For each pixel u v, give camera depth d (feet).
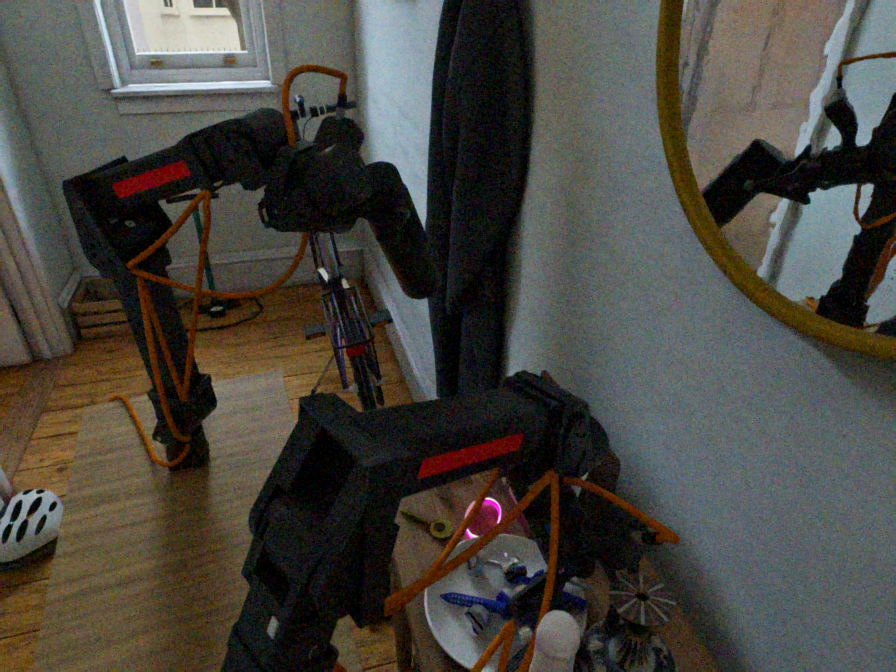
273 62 8.888
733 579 2.320
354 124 2.209
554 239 3.422
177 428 2.803
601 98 2.755
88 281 9.510
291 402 7.905
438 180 4.167
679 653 2.355
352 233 10.671
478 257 3.996
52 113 8.490
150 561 2.561
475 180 3.799
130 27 8.583
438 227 4.319
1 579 5.576
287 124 1.978
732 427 2.209
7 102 7.964
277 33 8.710
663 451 2.659
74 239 9.431
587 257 3.082
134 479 2.967
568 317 3.385
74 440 7.213
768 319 1.973
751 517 2.177
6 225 7.656
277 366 8.610
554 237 3.419
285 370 8.528
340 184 1.934
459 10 3.624
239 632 1.333
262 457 3.113
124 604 2.387
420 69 5.692
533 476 1.878
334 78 9.281
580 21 2.839
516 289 4.090
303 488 1.322
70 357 8.727
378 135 8.239
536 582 1.867
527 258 3.834
